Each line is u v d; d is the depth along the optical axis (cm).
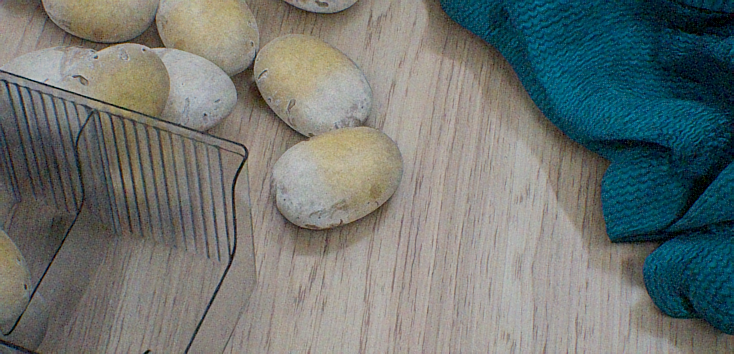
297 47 105.3
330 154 100.1
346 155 100.0
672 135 95.0
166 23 107.5
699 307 95.3
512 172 104.3
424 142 105.7
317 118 103.0
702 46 104.4
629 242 101.1
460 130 106.3
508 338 97.0
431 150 105.3
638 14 105.2
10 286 87.8
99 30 108.2
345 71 104.4
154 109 98.9
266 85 104.6
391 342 96.9
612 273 99.8
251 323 97.6
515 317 97.9
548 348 96.6
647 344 96.8
